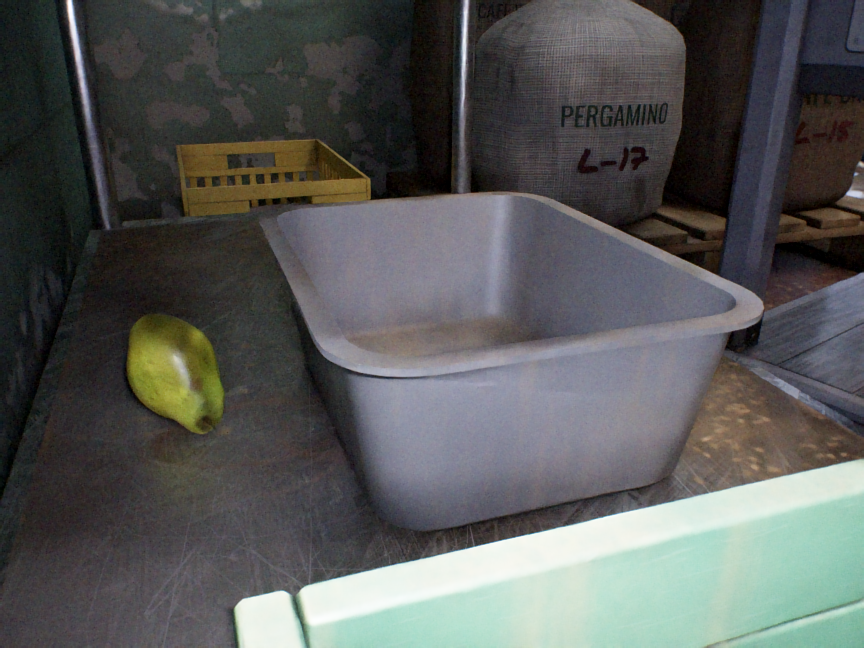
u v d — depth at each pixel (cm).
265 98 185.7
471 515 41.2
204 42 176.4
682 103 159.8
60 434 50.8
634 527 10.6
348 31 186.3
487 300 69.7
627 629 10.9
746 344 88.5
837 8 72.8
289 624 8.9
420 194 175.1
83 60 93.0
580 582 10.2
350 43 187.5
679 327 38.4
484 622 9.9
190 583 37.6
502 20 142.5
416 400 36.0
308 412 54.0
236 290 78.2
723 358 63.3
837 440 50.9
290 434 51.2
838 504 11.5
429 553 39.8
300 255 62.4
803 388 81.2
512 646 10.3
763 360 86.4
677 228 148.0
